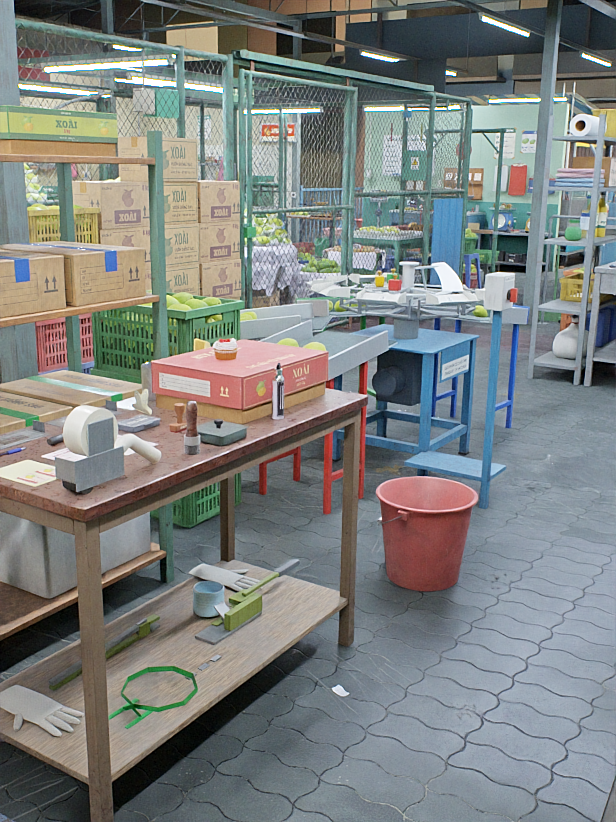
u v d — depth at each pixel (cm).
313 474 425.5
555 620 290.9
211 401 226.8
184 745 225.2
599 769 218.7
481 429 503.9
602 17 1214.9
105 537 289.4
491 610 296.8
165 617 255.7
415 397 434.0
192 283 583.4
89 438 172.7
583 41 1234.5
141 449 187.3
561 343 633.8
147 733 203.4
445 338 435.3
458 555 309.4
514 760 221.5
